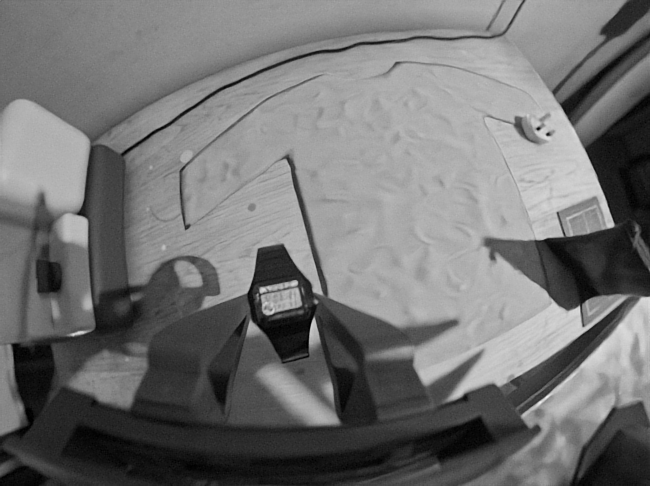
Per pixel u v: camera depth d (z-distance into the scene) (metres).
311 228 0.252
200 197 0.272
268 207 0.262
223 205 0.269
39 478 0.337
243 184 0.270
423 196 0.243
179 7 0.188
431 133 0.254
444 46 0.280
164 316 0.256
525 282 0.212
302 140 0.270
